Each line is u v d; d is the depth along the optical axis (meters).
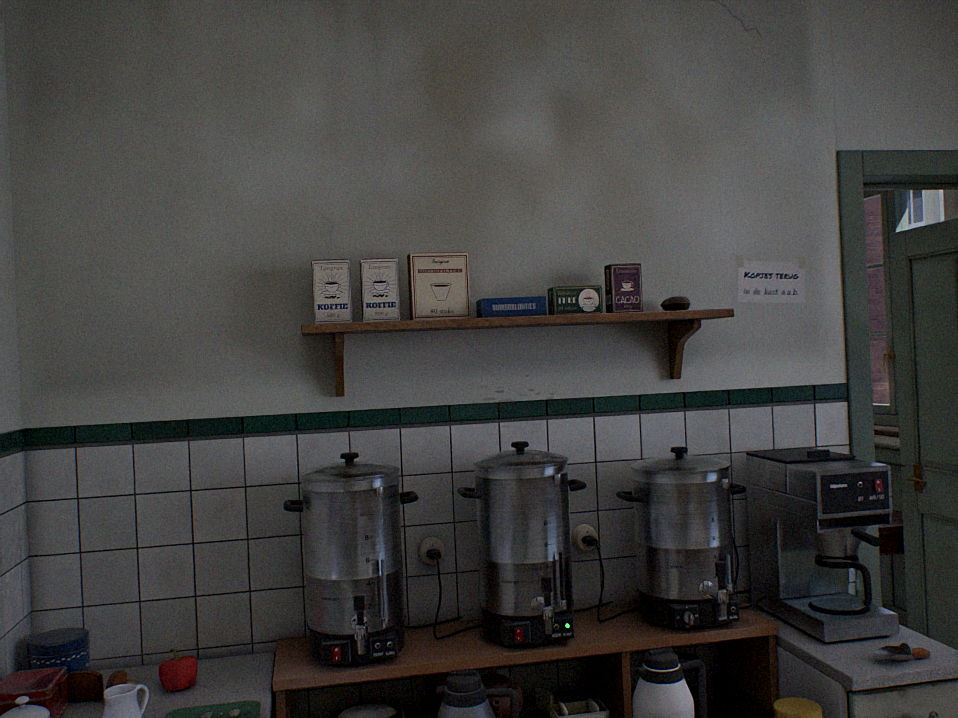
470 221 2.361
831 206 2.563
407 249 2.328
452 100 2.354
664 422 2.460
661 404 2.456
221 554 2.232
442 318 2.215
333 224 2.292
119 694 1.769
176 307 2.217
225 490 2.236
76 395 2.171
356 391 2.300
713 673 2.482
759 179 2.520
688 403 2.470
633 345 2.445
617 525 2.432
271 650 2.254
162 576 2.205
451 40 2.355
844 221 2.557
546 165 2.402
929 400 3.802
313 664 2.047
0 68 2.107
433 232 2.341
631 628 2.207
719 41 2.500
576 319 2.204
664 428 2.460
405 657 2.067
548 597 1.993
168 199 2.215
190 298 2.223
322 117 2.289
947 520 3.735
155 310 2.207
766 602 2.371
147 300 2.204
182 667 1.987
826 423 2.554
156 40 2.213
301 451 2.272
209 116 2.236
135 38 2.203
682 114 2.478
